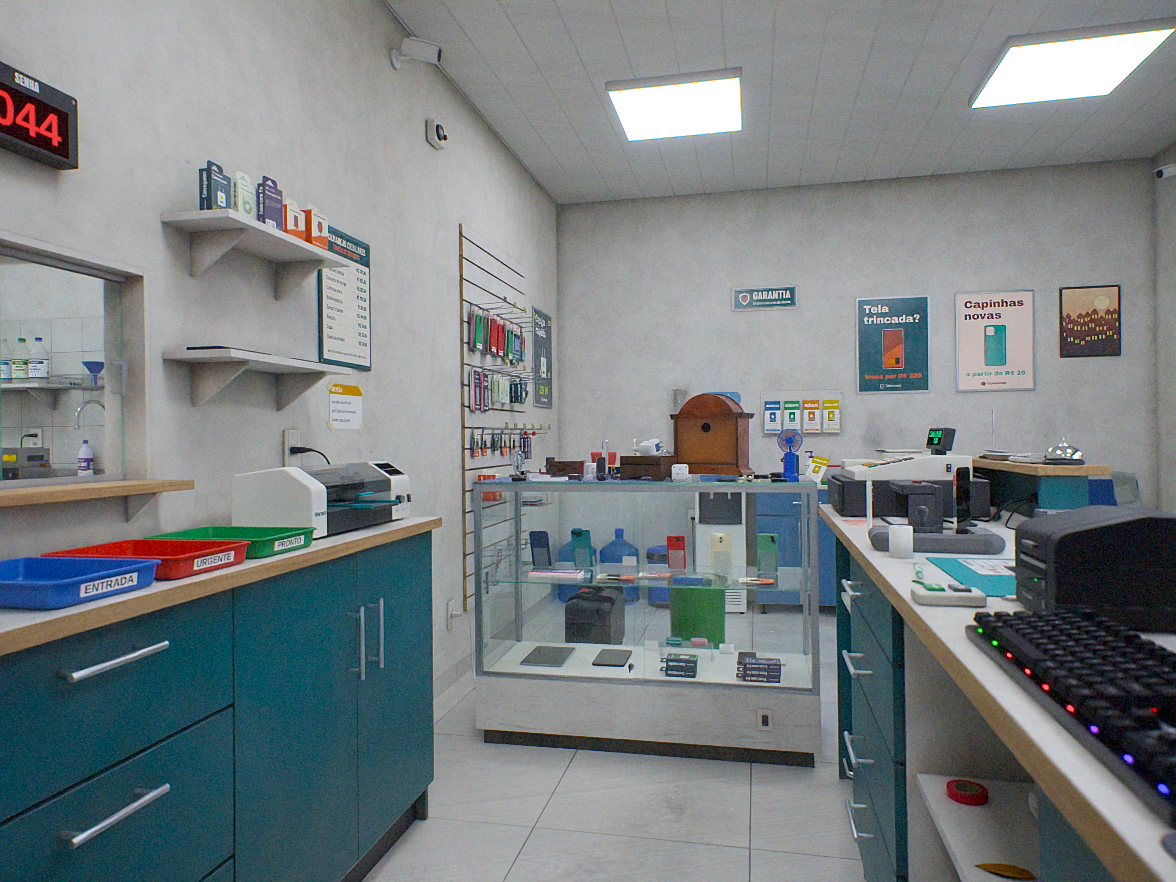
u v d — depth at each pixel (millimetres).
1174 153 4442
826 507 2409
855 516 2127
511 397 4277
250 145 2131
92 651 1109
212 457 1965
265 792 1491
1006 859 1070
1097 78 3520
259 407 2153
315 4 2459
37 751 1025
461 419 3623
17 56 1465
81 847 1090
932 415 4923
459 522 3587
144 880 1200
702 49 3285
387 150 2926
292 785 1577
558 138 4237
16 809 996
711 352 5212
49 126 1476
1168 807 445
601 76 3517
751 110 3905
